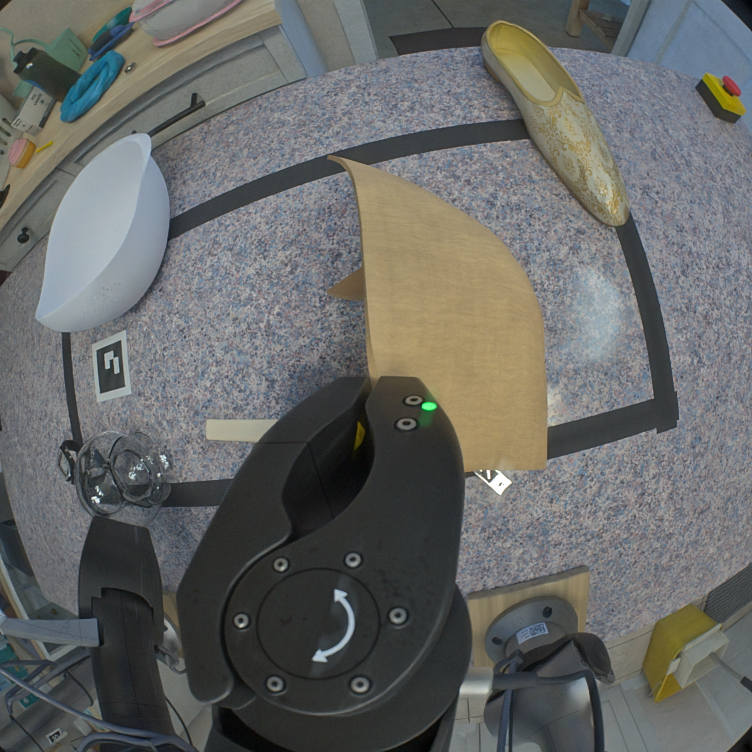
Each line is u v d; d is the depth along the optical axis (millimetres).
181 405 382
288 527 81
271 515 85
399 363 165
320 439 113
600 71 275
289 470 97
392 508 82
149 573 249
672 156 263
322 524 120
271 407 360
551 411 308
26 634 118
